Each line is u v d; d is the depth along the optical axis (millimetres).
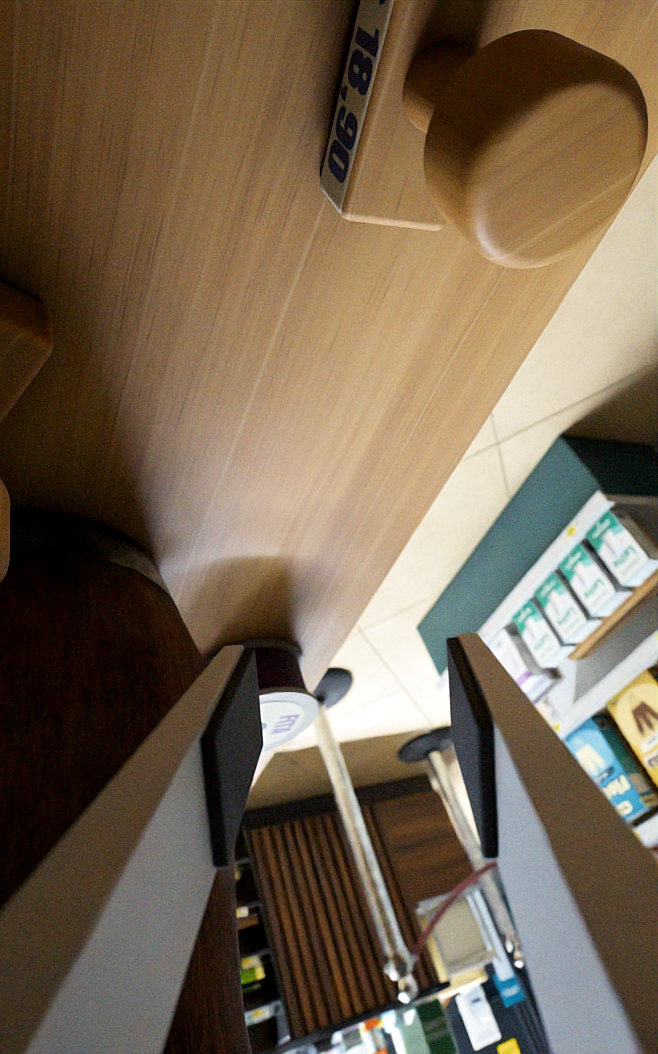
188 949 74
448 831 3384
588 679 2102
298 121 158
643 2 164
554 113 99
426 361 227
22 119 140
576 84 97
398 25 129
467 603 2059
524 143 101
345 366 217
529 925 68
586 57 97
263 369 207
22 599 180
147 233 166
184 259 173
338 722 2698
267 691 304
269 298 190
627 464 1778
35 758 154
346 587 315
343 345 210
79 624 180
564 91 97
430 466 269
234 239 174
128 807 67
